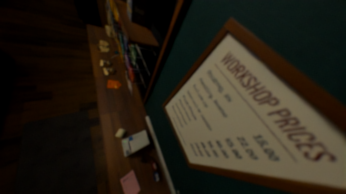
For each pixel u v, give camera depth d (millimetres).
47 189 909
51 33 1828
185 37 327
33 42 1583
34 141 1028
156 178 648
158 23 420
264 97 177
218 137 279
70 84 1501
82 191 998
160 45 441
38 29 1748
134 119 863
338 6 113
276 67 152
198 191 436
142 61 686
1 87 1042
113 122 769
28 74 1321
